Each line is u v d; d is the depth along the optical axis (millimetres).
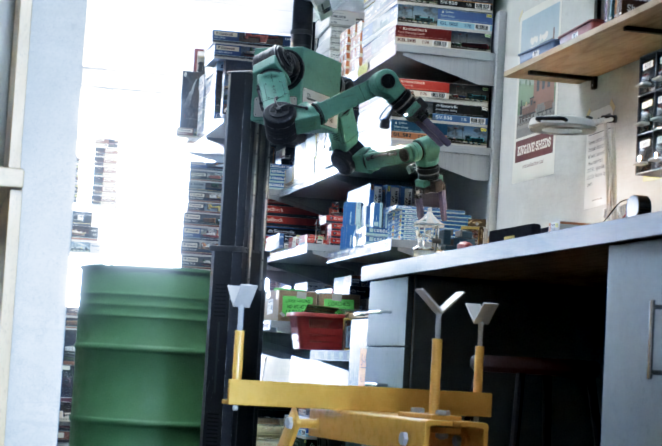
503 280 4824
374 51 6455
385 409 3076
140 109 11410
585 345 4881
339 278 7667
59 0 2850
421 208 5122
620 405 3254
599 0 5300
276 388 3003
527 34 5966
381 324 5049
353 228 6670
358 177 7083
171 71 11279
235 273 4897
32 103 2828
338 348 6805
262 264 5004
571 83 5429
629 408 3211
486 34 6234
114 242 11188
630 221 3214
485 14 6244
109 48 10574
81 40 2854
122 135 11371
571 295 4882
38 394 2798
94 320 6451
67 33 2849
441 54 6157
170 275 6397
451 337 4795
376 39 6438
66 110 2840
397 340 4861
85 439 6417
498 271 4437
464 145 6176
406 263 4737
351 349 5913
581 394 4868
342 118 5160
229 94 4971
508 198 6040
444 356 4786
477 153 6161
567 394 4859
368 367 5162
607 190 4894
